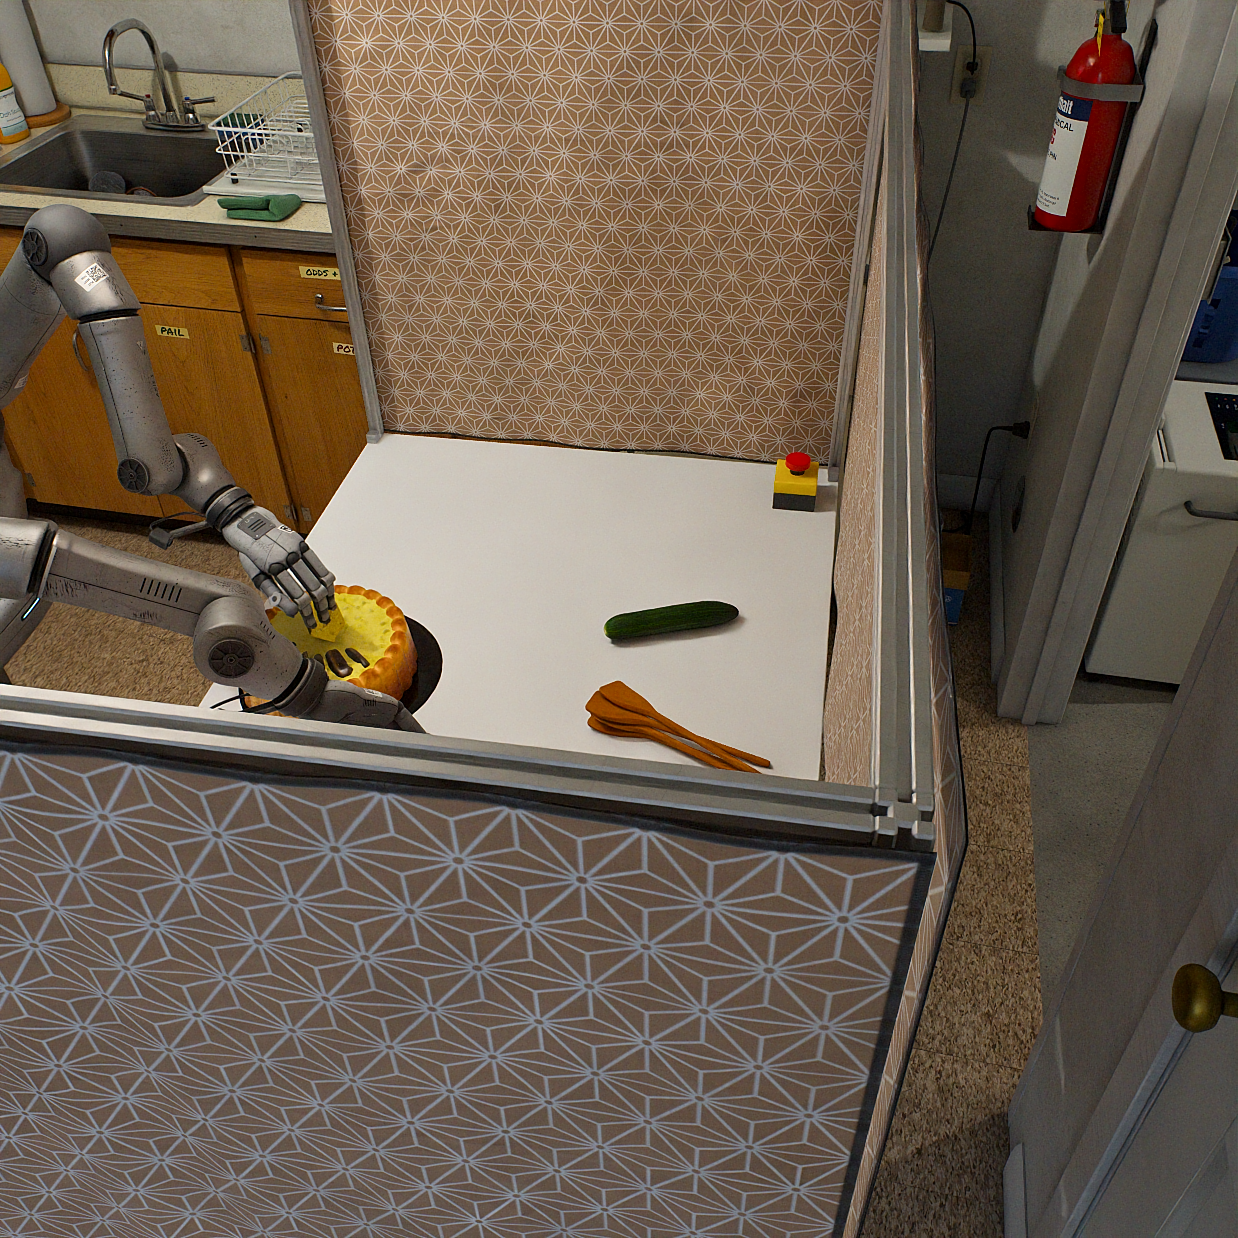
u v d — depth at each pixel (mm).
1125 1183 1221
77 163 2835
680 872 404
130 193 2876
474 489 1951
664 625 1637
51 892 492
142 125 2817
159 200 2448
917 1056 1932
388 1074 541
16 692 443
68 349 2684
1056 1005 1620
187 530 1508
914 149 939
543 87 1664
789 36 1563
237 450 2765
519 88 1672
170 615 1202
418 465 2010
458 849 424
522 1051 514
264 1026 535
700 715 1536
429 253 1864
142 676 2673
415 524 1877
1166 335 1914
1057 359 2384
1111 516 2150
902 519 525
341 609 1620
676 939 431
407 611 1710
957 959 2070
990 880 2198
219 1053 561
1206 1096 1025
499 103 1688
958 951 2082
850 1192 539
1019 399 2887
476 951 466
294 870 445
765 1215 565
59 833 457
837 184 1674
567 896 429
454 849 424
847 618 1274
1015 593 2513
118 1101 622
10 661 2721
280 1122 601
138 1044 573
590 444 2034
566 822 400
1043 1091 1640
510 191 1771
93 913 492
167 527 3105
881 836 386
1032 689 2439
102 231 1416
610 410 1983
